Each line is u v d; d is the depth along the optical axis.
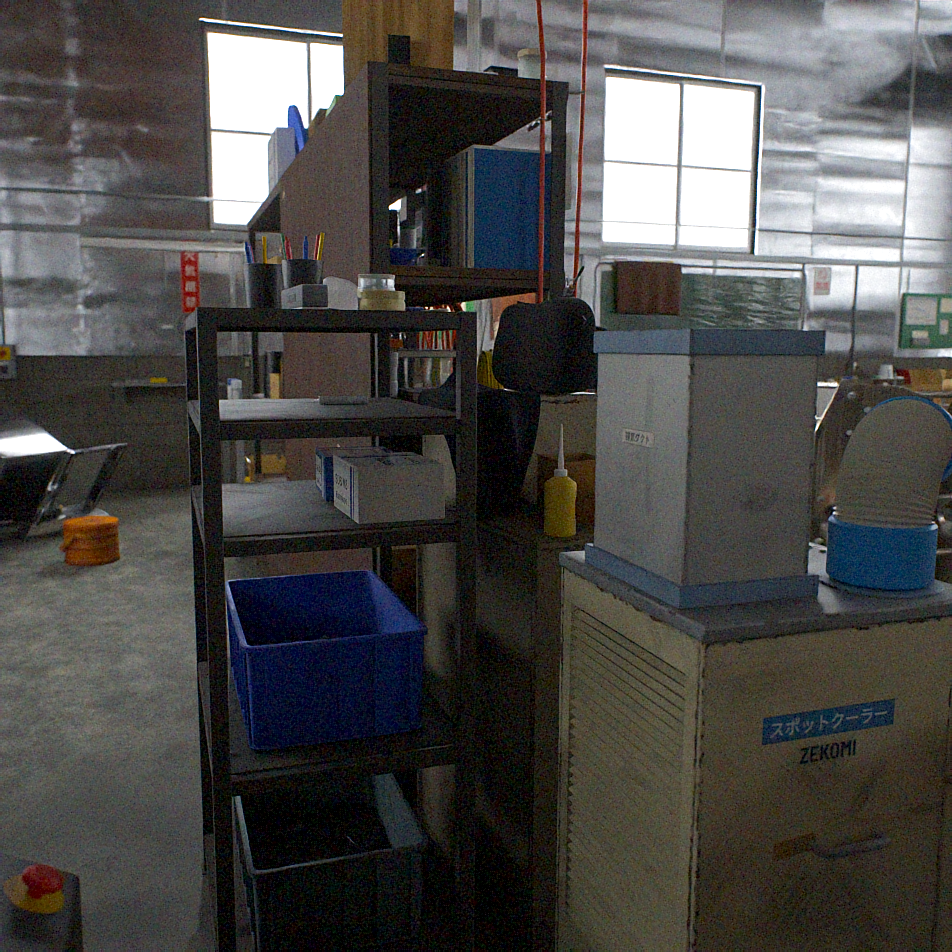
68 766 2.838
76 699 3.374
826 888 1.229
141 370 8.087
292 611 2.189
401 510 1.709
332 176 2.708
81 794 2.662
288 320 1.532
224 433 1.522
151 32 7.776
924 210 10.631
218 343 8.270
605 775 1.393
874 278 10.522
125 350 8.024
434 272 2.351
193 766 2.843
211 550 1.535
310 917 1.777
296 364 3.550
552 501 1.824
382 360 2.251
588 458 2.083
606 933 1.410
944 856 1.293
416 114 2.646
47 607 4.549
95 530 5.391
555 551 1.797
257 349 5.320
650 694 1.262
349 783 2.291
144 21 7.748
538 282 2.433
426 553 2.278
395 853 1.805
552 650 1.822
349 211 2.497
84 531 5.371
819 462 4.075
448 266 2.617
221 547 1.539
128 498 7.780
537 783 1.845
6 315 7.689
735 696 1.140
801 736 1.182
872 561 1.258
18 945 0.865
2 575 5.173
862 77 10.130
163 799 2.635
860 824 1.234
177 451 8.272
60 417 7.922
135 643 4.009
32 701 3.353
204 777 2.237
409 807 1.969
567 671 1.504
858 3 9.995
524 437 2.110
